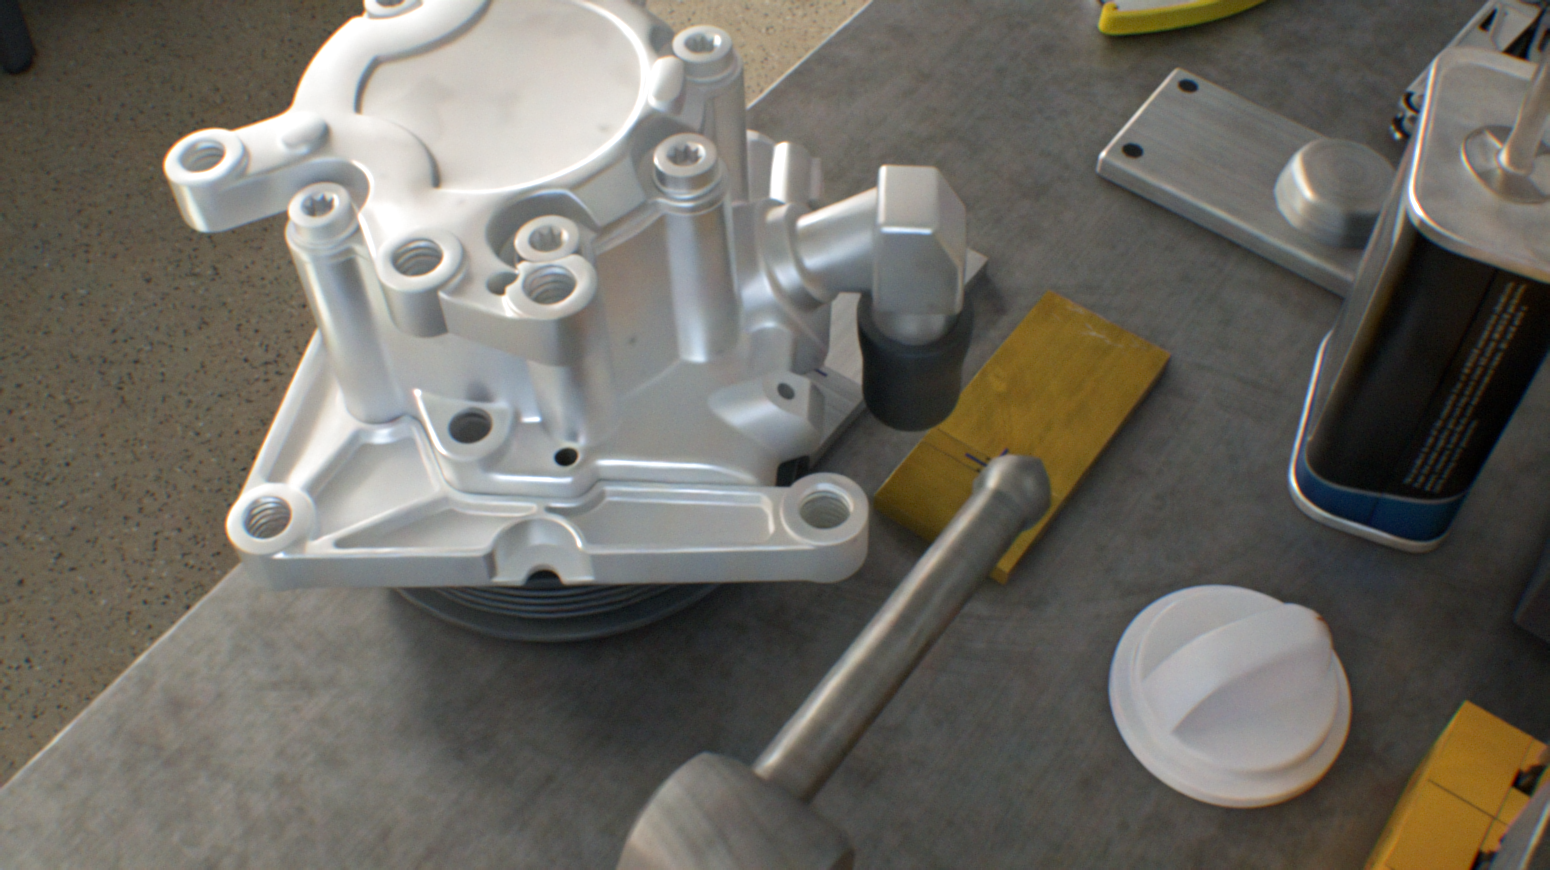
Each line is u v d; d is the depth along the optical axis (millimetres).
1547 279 336
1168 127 507
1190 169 495
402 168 321
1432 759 348
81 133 1840
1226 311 471
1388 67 545
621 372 350
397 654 395
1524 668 397
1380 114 529
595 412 342
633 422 352
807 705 144
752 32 1963
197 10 1985
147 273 1700
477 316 300
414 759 377
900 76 533
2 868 355
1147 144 502
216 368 1620
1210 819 371
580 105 332
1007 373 446
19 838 360
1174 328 466
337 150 325
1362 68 544
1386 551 419
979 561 154
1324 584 412
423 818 368
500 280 304
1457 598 410
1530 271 337
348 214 319
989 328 465
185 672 390
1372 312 374
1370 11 565
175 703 384
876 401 396
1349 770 379
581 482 346
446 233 306
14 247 1723
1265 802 372
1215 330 466
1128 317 468
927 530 416
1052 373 447
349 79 338
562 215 321
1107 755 381
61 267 1705
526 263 301
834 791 375
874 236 353
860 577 412
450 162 323
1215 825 370
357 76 339
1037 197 498
